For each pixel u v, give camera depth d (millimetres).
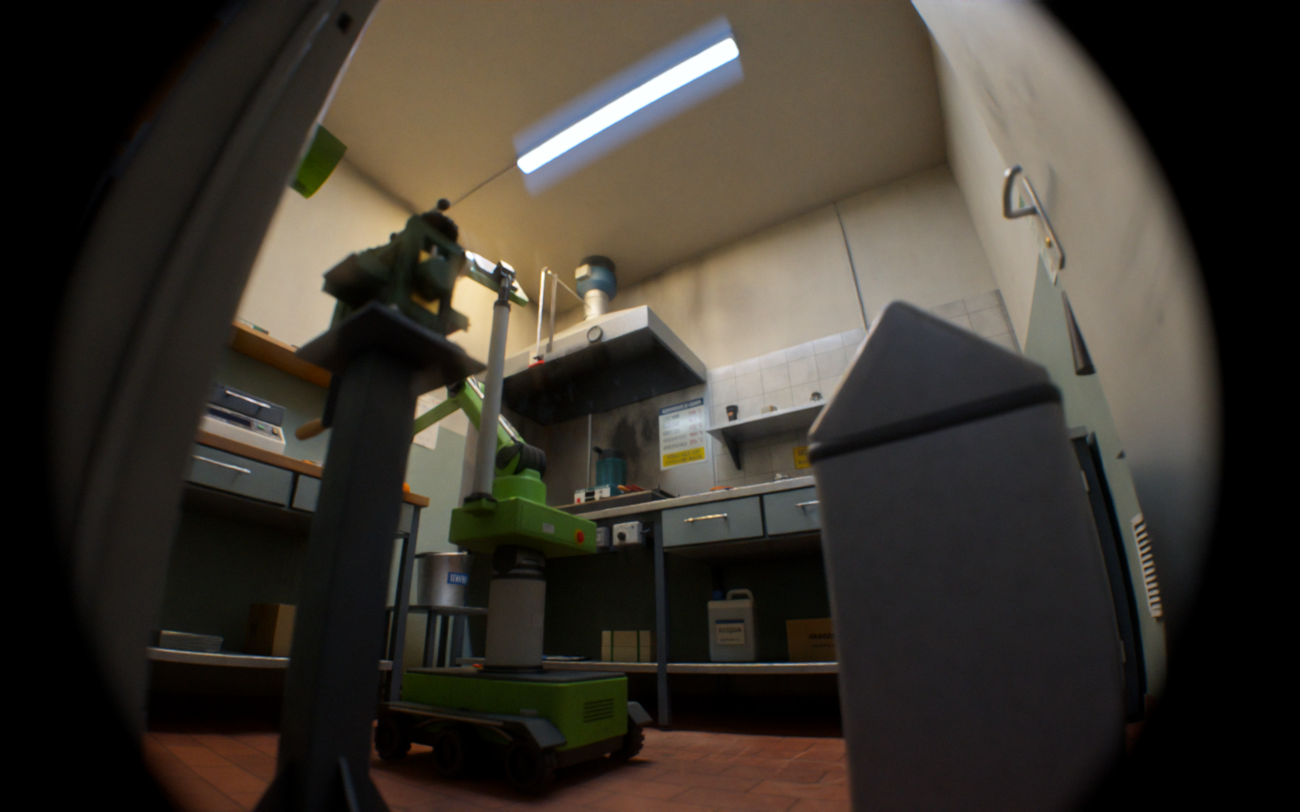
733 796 1018
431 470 2737
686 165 2729
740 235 3218
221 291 450
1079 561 567
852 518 781
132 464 363
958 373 731
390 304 862
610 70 2228
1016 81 759
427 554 2217
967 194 2393
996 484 658
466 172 2745
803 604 2349
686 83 2288
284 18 540
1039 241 1493
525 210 3015
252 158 493
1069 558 575
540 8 1959
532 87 2297
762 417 2507
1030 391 652
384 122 2424
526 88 2301
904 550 716
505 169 2736
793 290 2920
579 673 1370
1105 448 1341
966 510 675
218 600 1746
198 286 431
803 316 2832
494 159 2673
